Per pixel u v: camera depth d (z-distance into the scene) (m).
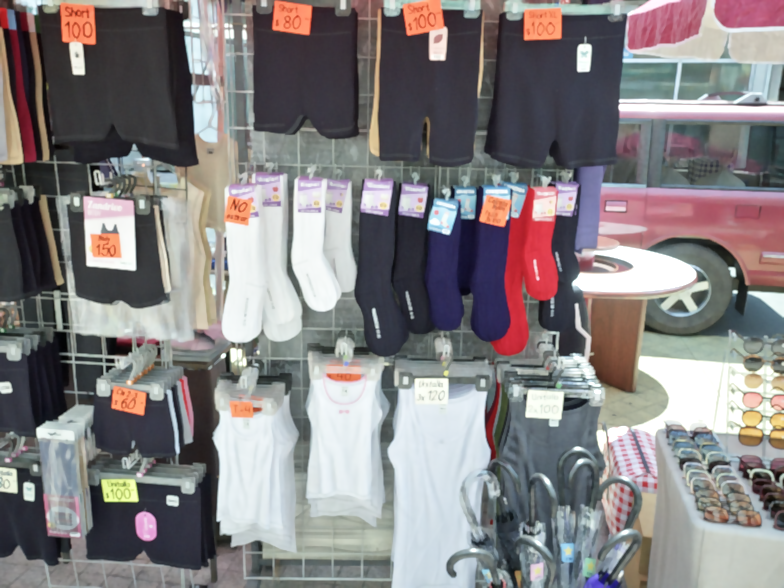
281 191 1.997
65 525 2.129
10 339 2.135
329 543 2.430
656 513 2.264
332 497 2.219
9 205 1.931
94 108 1.865
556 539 1.897
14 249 1.958
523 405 1.979
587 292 3.979
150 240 1.943
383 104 1.845
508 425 2.027
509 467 1.772
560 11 1.824
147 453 2.097
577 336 2.766
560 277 2.073
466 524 2.133
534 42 1.849
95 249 1.953
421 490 2.110
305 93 1.867
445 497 2.117
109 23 1.809
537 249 1.995
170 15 1.820
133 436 2.089
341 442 2.077
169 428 2.075
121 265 1.961
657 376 4.714
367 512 2.280
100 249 1.952
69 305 2.262
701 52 3.197
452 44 1.816
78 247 1.974
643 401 4.318
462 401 2.044
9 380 2.082
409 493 2.118
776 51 3.383
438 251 1.991
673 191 5.255
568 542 1.881
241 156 2.091
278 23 1.820
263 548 2.433
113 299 2.002
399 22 1.799
